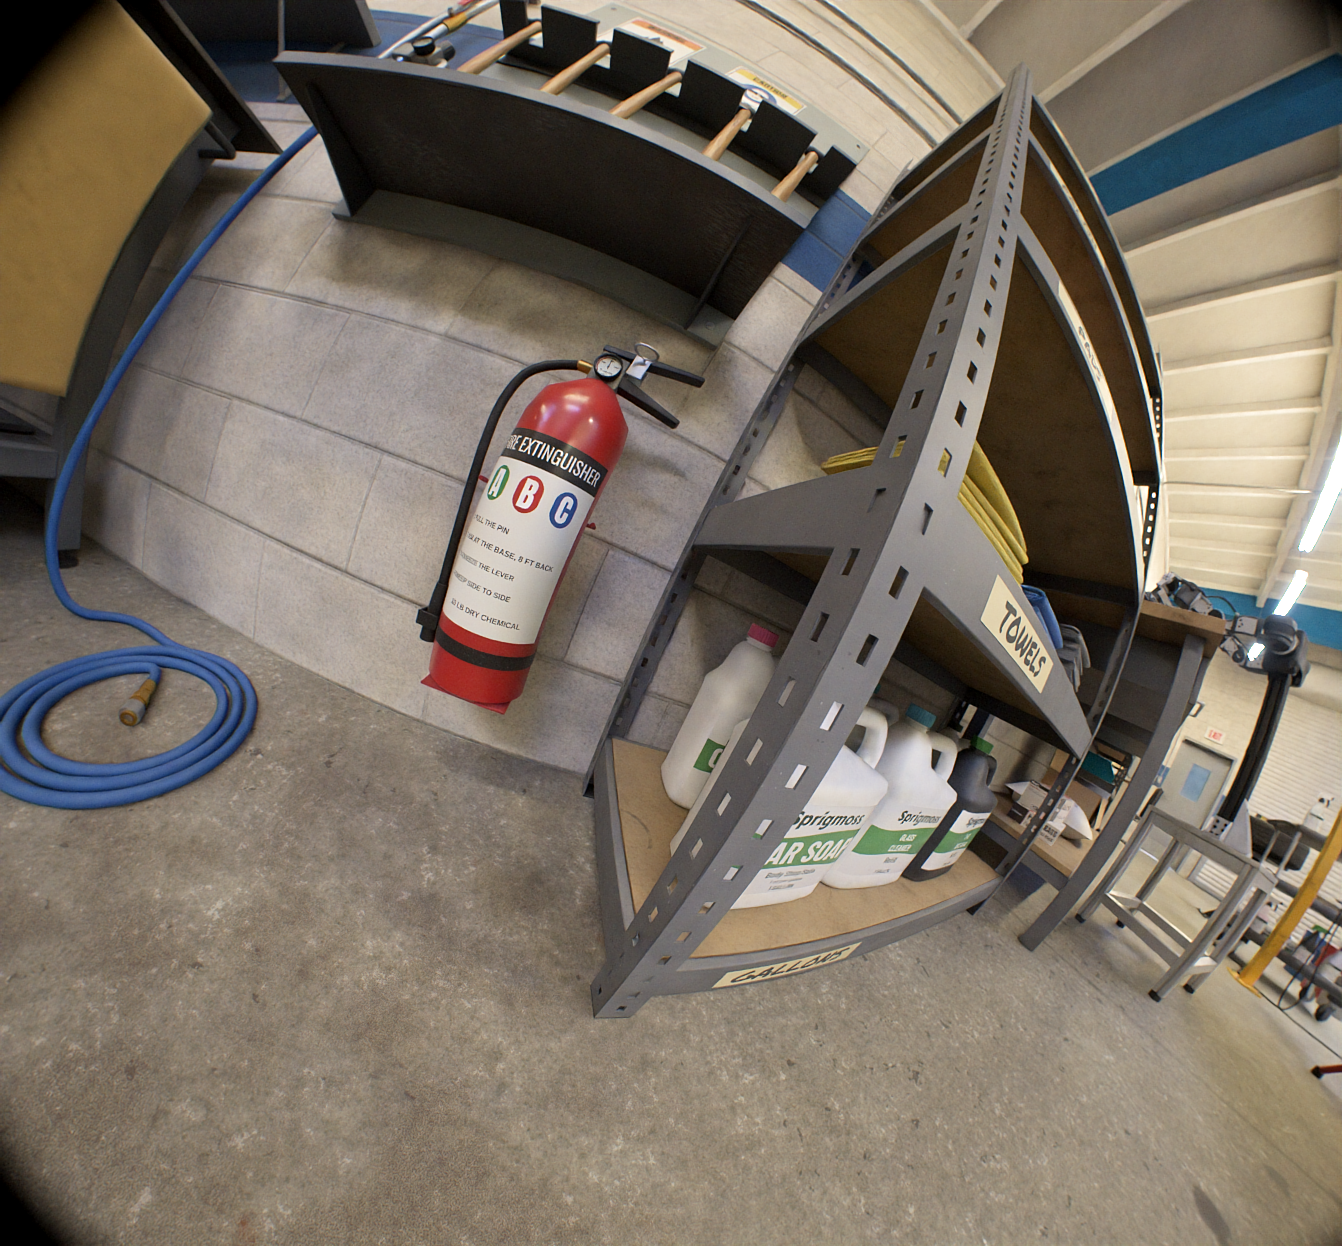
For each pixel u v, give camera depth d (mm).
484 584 304
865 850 371
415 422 341
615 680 557
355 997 105
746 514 334
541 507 305
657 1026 217
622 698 509
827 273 445
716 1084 169
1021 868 894
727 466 479
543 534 318
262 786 180
